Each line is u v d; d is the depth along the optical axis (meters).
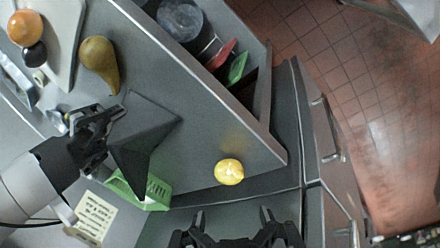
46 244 0.395
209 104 0.315
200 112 0.334
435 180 1.365
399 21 0.306
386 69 0.880
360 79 0.993
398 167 1.406
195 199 0.694
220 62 0.611
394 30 0.709
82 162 0.236
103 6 0.222
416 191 1.595
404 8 0.212
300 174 0.422
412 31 0.272
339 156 0.401
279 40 0.995
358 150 1.407
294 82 0.750
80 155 0.224
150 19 0.260
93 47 0.224
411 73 0.819
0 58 0.343
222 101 0.307
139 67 0.294
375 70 0.915
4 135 0.414
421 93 0.867
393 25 0.694
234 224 0.463
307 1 0.794
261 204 0.448
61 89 0.403
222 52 0.749
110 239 0.580
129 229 0.656
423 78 0.797
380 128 1.184
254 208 0.455
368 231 1.772
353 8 0.732
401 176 1.483
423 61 0.731
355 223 0.272
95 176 0.532
